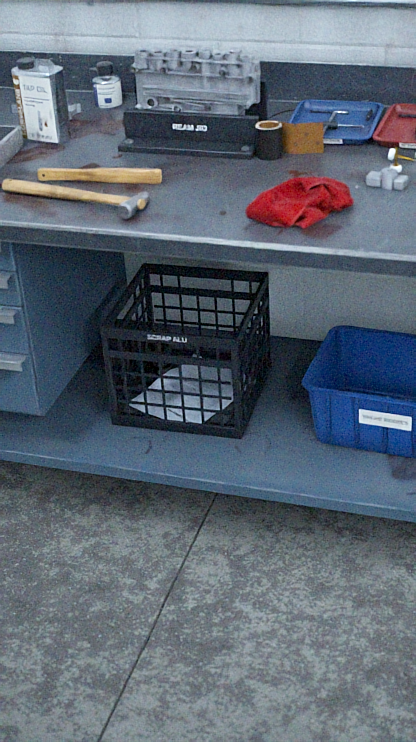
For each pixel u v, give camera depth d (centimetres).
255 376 282.4
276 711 231.4
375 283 298.6
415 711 229.3
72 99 287.5
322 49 269.3
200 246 217.6
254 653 244.9
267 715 230.6
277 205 218.3
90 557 273.8
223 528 279.9
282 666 241.4
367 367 283.8
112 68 277.0
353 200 222.7
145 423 278.3
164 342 263.7
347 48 267.5
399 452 263.0
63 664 245.4
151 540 277.7
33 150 259.6
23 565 272.7
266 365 293.8
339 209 221.4
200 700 234.9
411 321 301.4
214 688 237.4
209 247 217.1
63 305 262.8
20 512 289.6
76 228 223.9
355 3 259.1
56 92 255.0
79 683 240.6
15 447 275.8
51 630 254.1
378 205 224.4
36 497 294.3
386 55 265.6
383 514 250.4
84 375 301.3
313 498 254.0
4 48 294.2
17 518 287.6
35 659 247.1
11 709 235.7
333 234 214.8
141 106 258.3
